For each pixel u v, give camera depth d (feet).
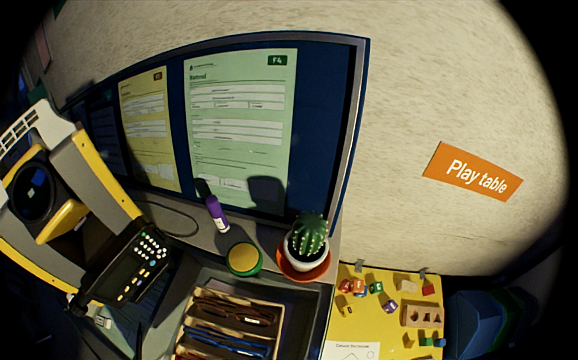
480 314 0.950
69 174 0.365
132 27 0.678
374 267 2.167
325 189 1.009
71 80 1.063
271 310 0.860
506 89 0.354
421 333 1.375
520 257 1.042
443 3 0.280
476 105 0.537
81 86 1.127
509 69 0.270
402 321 1.536
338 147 0.875
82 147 0.383
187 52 0.773
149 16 0.629
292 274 1.002
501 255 1.195
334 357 1.404
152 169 1.338
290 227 1.171
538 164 0.405
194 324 0.788
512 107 0.384
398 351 1.305
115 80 0.998
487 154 0.669
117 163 1.482
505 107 0.419
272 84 0.804
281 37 0.648
